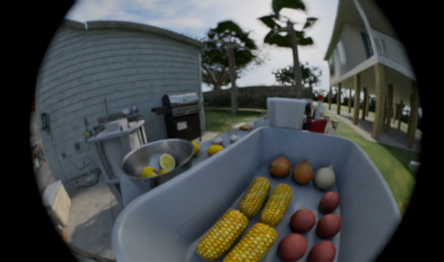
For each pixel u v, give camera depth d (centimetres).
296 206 18.4
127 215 6.6
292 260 6.5
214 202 18.0
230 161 22.1
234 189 23.0
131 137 60.5
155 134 223.8
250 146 29.0
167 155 33.2
